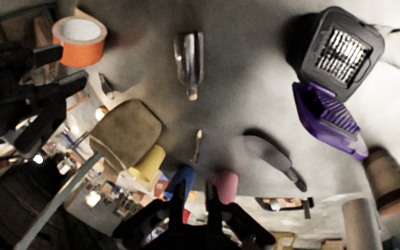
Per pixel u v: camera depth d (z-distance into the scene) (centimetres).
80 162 197.9
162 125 33.7
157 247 7.8
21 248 30.9
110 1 18.0
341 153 18.7
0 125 5.1
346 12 5.6
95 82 34.3
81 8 20.4
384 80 9.5
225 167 34.5
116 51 24.8
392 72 8.4
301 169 25.0
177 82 24.3
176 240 7.9
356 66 7.7
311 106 8.5
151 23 18.8
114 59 26.3
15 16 62.3
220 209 12.0
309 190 27.9
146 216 10.6
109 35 22.8
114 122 25.2
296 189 29.5
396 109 9.9
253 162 29.4
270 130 22.8
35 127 7.1
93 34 22.3
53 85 9.3
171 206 12.2
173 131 33.4
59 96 9.9
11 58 6.5
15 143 5.6
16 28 78.2
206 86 22.6
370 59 6.4
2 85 5.8
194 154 34.0
